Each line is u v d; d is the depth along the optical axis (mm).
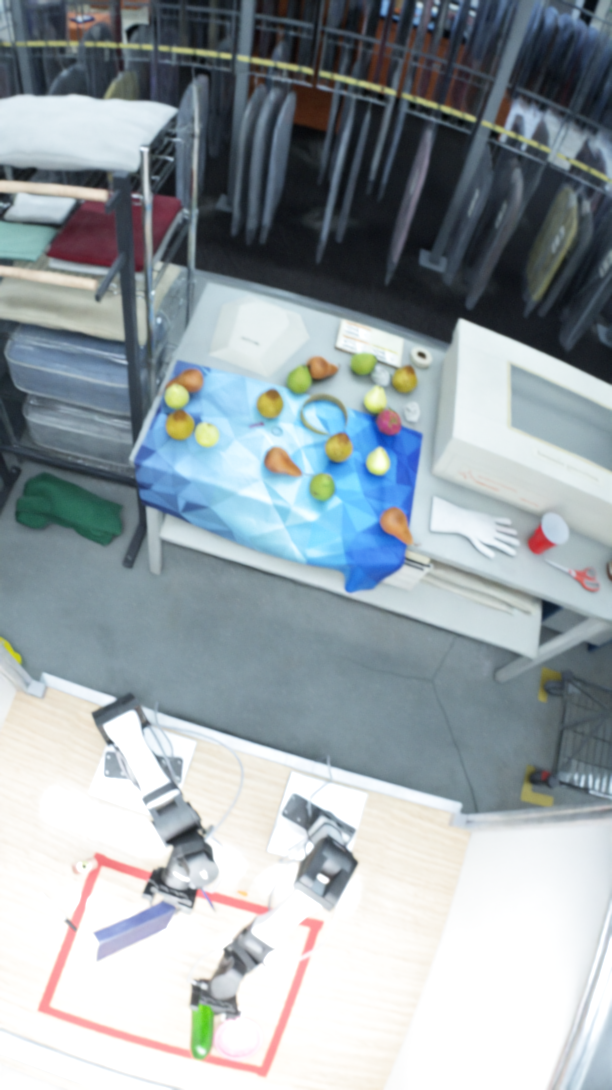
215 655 2405
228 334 1841
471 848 1456
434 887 1448
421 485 1684
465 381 1572
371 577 1654
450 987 1224
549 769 2214
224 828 1522
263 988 1371
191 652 2410
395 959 1384
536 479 1507
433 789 2209
